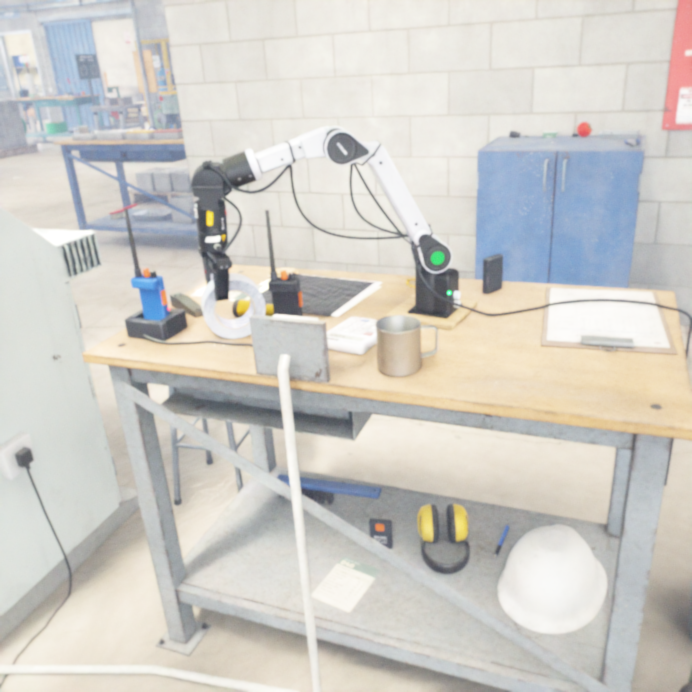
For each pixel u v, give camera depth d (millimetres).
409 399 1089
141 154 4901
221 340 1338
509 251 2959
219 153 3871
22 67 18622
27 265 1643
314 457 2373
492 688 1484
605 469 2209
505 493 2122
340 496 1855
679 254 3129
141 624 1711
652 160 3017
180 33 3668
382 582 1547
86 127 5145
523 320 1344
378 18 3234
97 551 1979
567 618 1388
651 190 3067
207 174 1189
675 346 1193
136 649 1639
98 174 8922
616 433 1022
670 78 2853
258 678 1543
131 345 1341
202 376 1229
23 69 19003
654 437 998
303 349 1127
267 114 3658
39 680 1572
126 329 1372
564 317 1336
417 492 1858
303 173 3714
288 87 3550
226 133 3802
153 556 1543
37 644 1671
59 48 14605
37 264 1671
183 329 1399
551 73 3037
